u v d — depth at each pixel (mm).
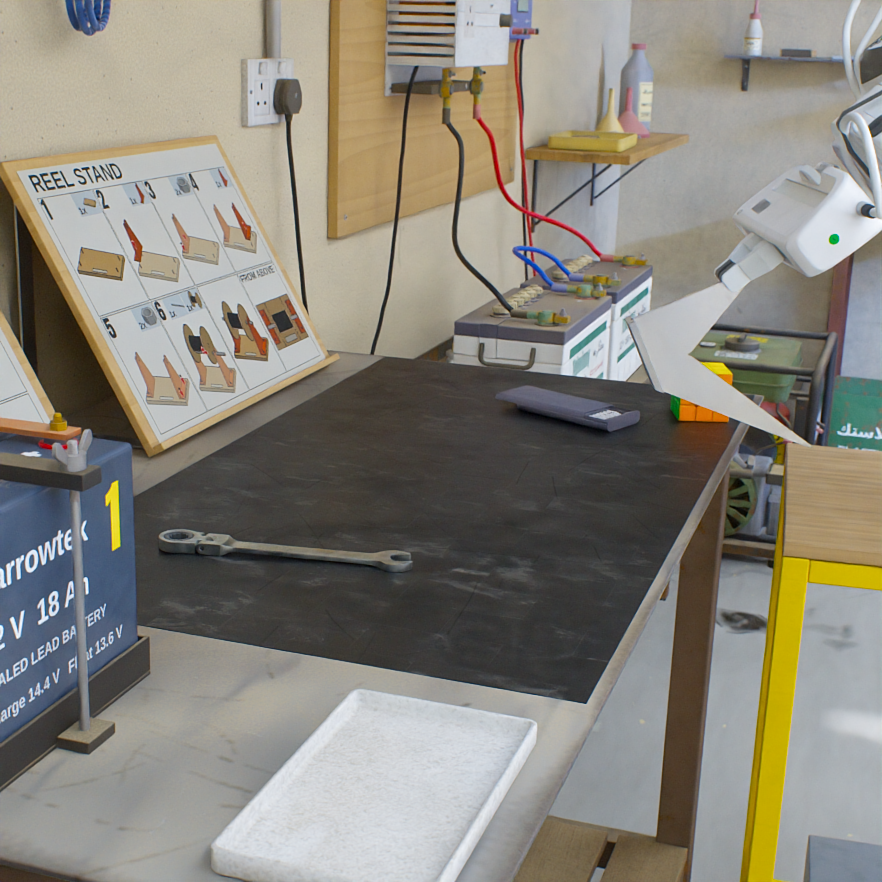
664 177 4237
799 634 1450
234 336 1636
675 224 4263
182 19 1731
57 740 852
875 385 4134
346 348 2366
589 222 3962
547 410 1607
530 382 1773
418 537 1223
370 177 2325
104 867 736
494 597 1099
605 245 4199
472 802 798
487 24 2417
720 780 2479
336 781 816
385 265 2491
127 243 1521
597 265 2744
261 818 776
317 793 803
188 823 778
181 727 884
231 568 1142
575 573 1152
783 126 4089
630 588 1124
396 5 2292
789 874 2205
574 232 2748
